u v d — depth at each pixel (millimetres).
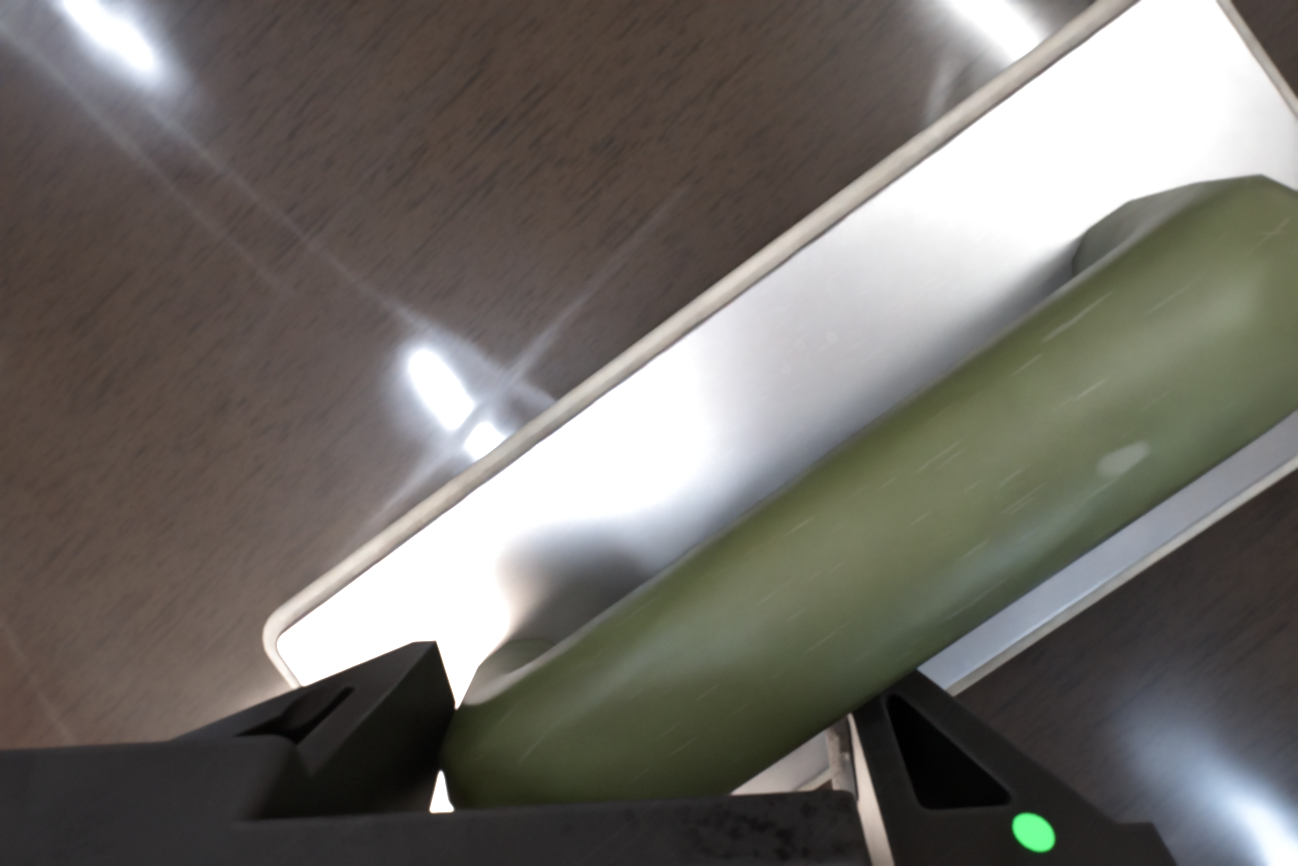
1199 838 166
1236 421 90
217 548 173
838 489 96
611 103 161
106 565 174
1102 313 91
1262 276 88
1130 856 85
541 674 103
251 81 165
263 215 167
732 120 160
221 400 170
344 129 165
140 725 176
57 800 70
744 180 161
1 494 174
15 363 172
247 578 173
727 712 94
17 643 177
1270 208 93
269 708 96
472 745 103
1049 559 93
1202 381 89
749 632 93
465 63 162
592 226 163
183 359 170
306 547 171
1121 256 97
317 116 165
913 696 106
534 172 163
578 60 161
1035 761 96
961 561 91
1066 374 91
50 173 169
